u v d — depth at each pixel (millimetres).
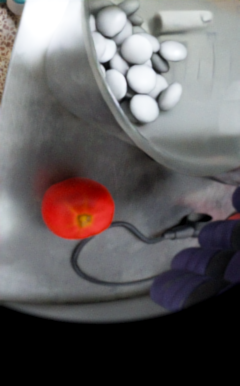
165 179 253
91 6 195
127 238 223
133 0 199
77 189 178
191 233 219
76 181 189
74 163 225
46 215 164
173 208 249
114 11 185
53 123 227
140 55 181
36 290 171
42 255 189
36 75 230
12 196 197
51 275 184
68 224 158
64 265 193
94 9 196
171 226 243
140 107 173
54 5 249
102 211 171
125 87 179
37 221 199
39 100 227
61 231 158
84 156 230
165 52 193
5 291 158
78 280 191
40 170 213
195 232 219
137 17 219
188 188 261
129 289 204
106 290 196
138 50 179
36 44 236
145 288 211
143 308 173
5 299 153
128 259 217
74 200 169
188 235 218
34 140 217
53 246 196
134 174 243
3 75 1051
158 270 223
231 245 54
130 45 180
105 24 184
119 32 185
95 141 236
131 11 201
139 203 237
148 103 176
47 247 193
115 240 218
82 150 230
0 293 154
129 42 180
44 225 200
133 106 174
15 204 196
